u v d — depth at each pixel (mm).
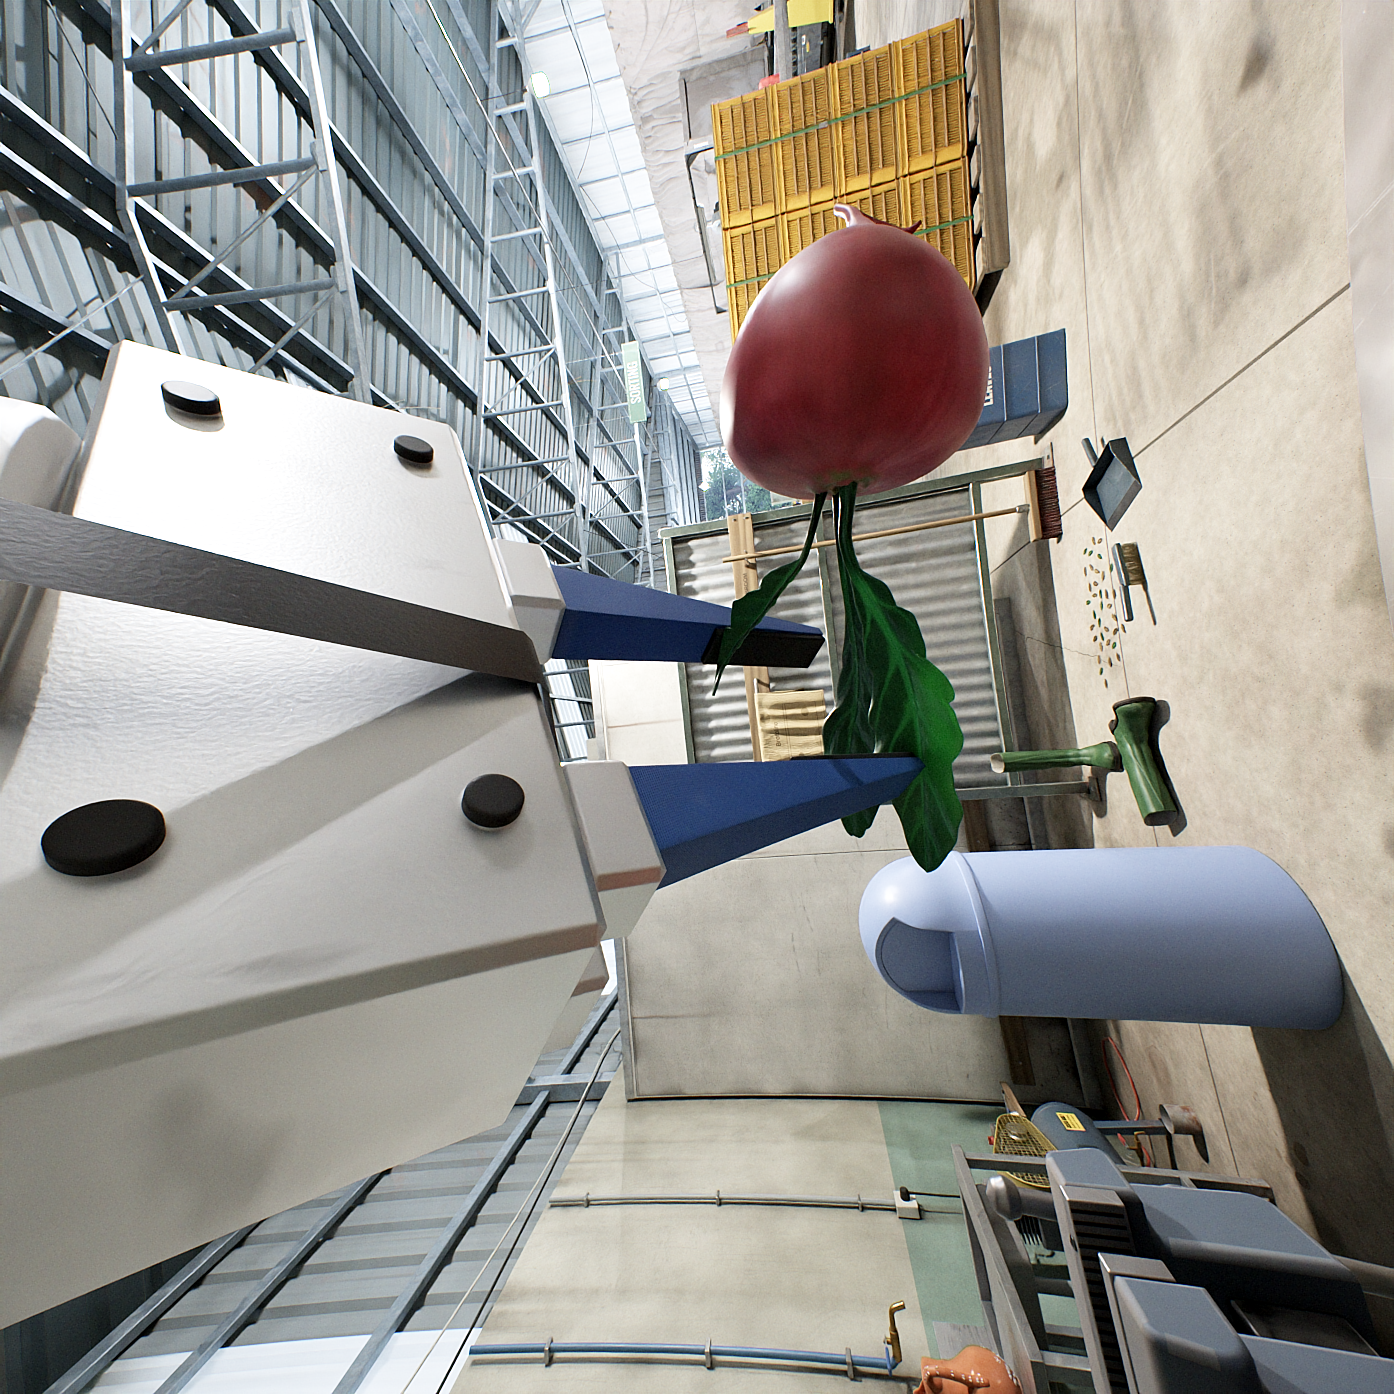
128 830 55
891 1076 3680
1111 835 2852
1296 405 1699
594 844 88
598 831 90
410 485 109
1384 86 329
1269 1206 410
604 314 14655
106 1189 59
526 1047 75
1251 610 1886
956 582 3144
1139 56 2291
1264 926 1833
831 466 127
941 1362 1966
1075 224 2705
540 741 78
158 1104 53
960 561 3138
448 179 8971
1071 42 2727
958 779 3094
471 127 9223
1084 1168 409
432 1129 81
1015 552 3529
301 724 69
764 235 3659
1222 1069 2395
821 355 112
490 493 10236
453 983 58
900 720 141
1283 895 1861
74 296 4681
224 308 5745
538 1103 4164
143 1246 70
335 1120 68
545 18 10173
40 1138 50
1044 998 1924
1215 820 2159
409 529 100
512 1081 80
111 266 5029
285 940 54
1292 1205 2202
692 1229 2950
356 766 67
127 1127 54
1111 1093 3383
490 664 82
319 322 6924
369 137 7597
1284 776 1854
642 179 12612
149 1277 3384
